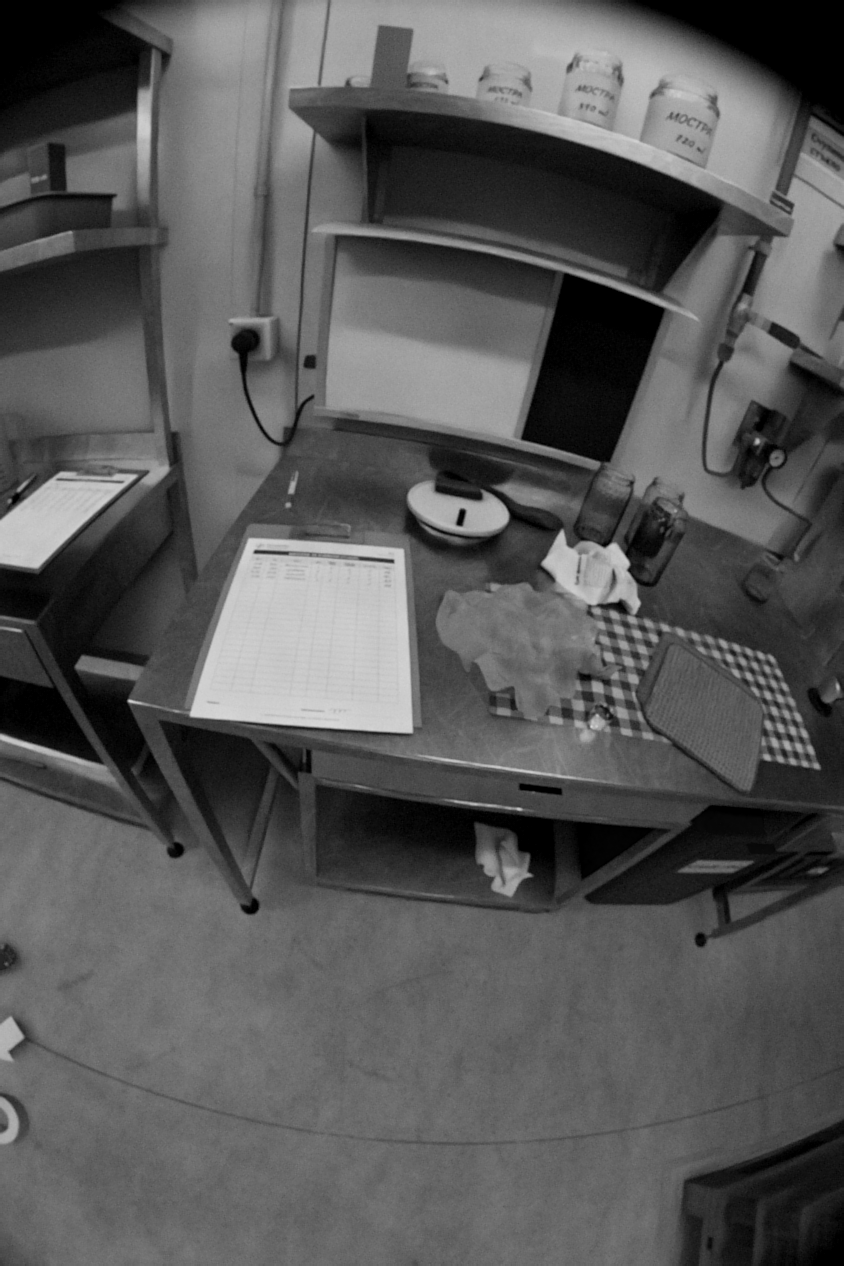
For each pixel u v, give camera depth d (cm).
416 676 49.8
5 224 30.5
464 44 23.7
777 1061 85.1
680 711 50.2
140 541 80.3
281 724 44.3
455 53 25.1
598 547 62.2
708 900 123.1
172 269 54.4
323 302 55.7
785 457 56.3
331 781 63.7
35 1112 66.9
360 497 72.8
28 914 100.4
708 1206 53.3
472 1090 88.1
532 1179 71.5
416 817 115.1
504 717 48.0
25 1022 81.6
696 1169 67.3
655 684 52.5
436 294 53.3
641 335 51.5
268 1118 79.6
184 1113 76.9
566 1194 67.8
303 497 71.3
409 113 26.1
